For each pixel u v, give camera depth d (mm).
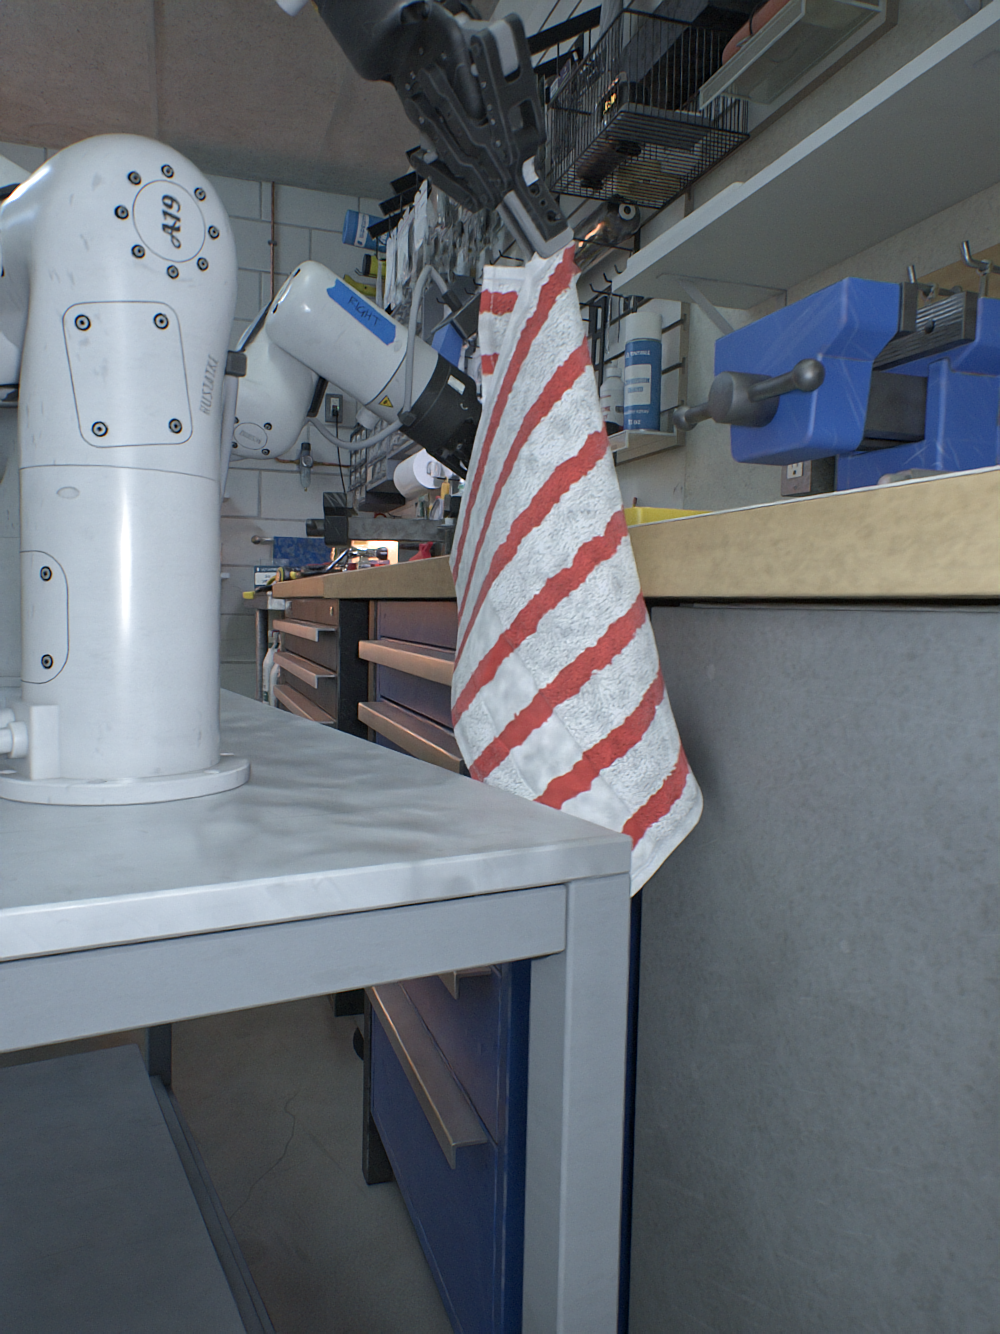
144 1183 918
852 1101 420
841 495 373
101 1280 787
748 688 496
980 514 308
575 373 514
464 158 516
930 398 561
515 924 383
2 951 294
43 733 451
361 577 1335
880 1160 403
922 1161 381
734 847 508
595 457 507
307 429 4146
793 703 460
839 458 638
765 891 482
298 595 2020
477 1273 924
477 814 443
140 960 315
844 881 425
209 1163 1511
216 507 493
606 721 493
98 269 434
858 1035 416
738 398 547
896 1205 394
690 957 552
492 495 549
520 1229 857
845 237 1265
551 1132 409
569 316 520
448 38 468
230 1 2817
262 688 3416
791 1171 461
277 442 809
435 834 402
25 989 299
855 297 507
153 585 459
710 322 1686
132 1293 773
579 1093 402
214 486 490
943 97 919
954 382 554
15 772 467
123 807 441
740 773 503
